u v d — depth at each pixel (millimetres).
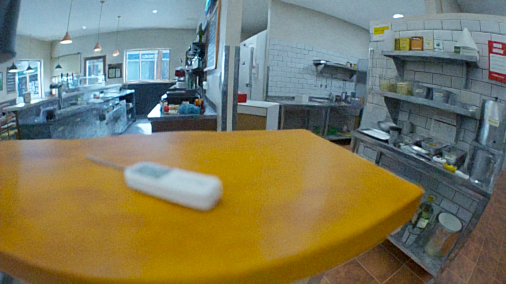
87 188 152
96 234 102
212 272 96
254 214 154
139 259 94
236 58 1446
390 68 1665
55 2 1828
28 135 1161
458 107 817
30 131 1166
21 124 1097
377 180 210
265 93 3762
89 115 2171
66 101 2155
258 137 364
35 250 61
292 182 209
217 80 1714
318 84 4063
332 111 4382
